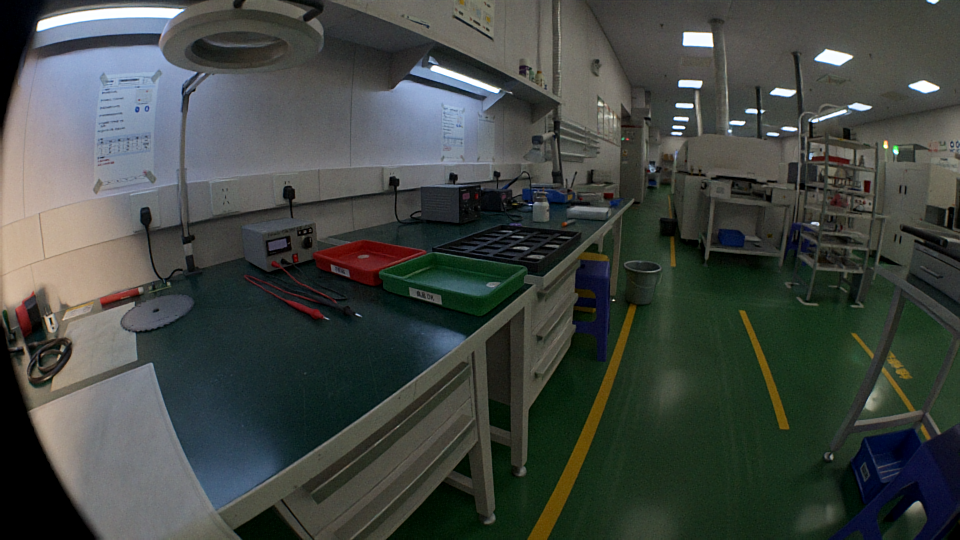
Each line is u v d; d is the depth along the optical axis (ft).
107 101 0.845
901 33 5.297
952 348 1.142
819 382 3.575
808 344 4.751
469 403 1.868
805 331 5.255
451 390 1.532
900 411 2.012
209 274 1.763
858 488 1.396
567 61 10.232
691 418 3.604
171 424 0.474
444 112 4.907
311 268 2.138
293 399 0.822
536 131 8.303
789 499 1.835
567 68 10.273
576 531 2.172
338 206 3.352
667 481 2.647
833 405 2.947
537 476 2.917
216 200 1.930
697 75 21.099
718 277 9.118
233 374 0.844
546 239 3.089
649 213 22.460
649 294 7.354
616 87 19.696
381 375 1.045
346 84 3.202
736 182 11.035
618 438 3.440
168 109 1.447
